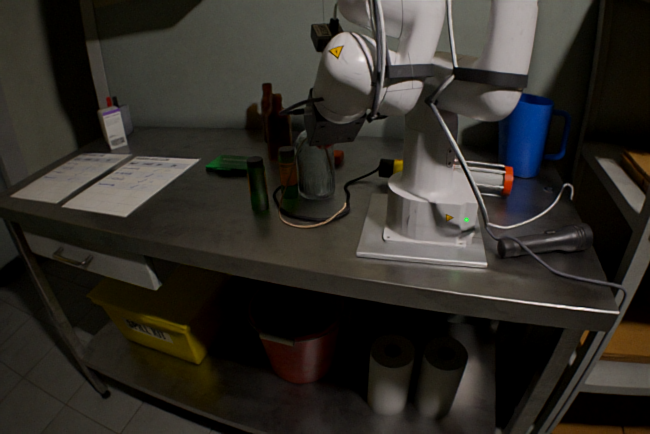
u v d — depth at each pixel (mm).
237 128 1190
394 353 953
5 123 1694
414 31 400
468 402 1000
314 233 657
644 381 676
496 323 1184
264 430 961
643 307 835
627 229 949
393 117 1026
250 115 1154
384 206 709
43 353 1448
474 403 994
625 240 966
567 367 755
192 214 730
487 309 510
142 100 1247
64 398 1259
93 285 1870
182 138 1139
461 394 1026
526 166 799
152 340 1164
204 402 1037
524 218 669
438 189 576
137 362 1158
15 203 819
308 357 1012
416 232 593
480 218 676
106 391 1291
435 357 893
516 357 1255
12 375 1322
